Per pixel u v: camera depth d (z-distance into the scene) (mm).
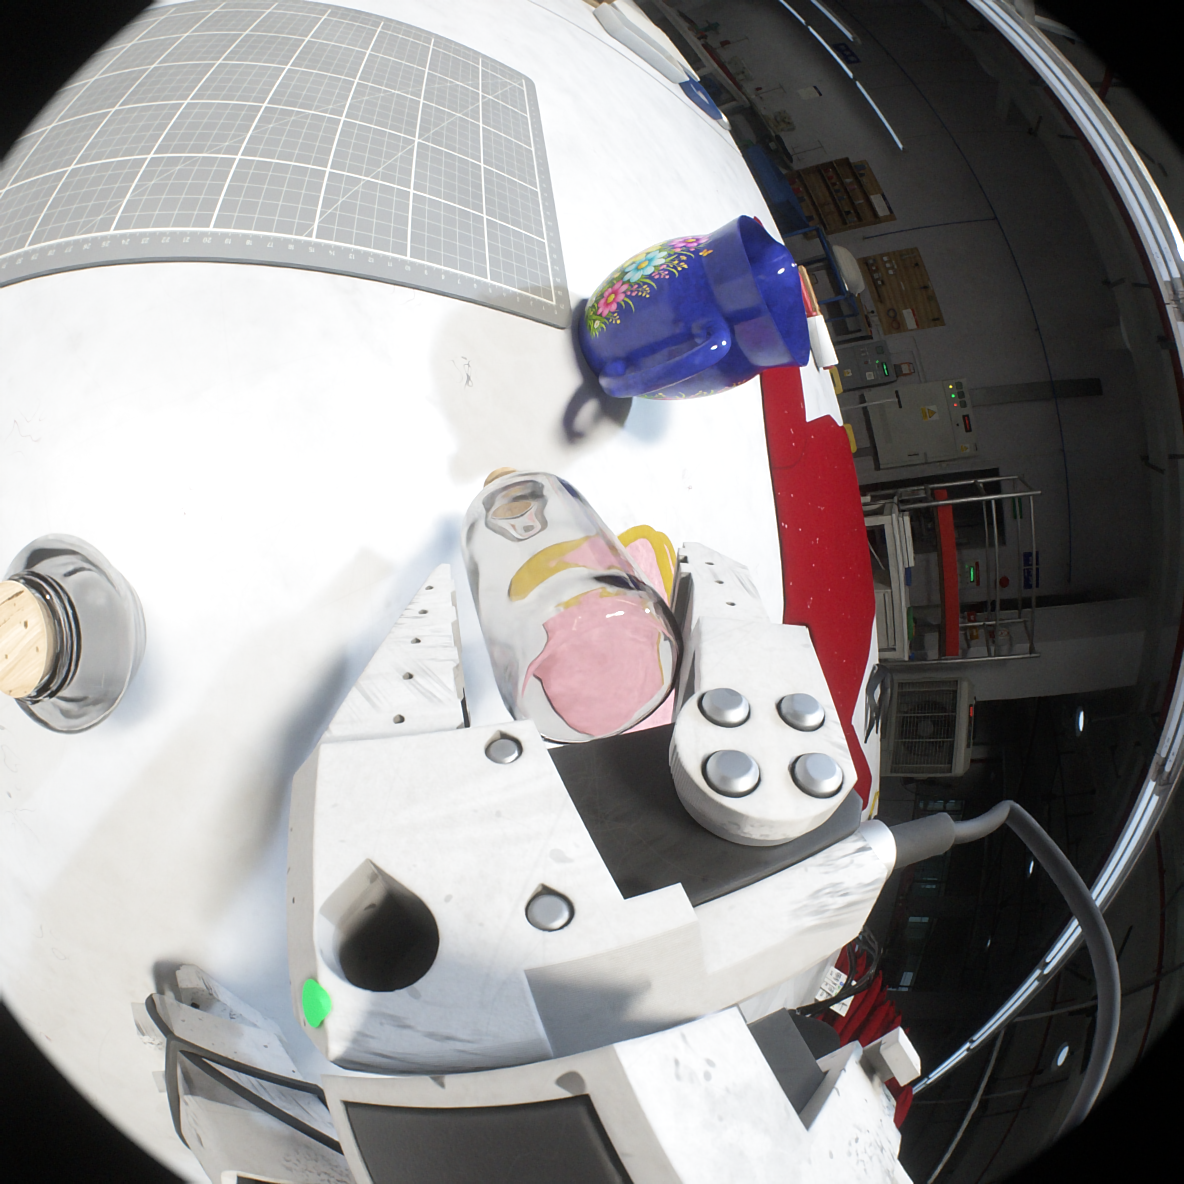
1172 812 1051
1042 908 3329
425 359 194
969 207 2977
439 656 78
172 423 110
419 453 191
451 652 79
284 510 146
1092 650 2646
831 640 661
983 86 1601
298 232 136
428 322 195
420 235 185
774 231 846
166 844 94
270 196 121
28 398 58
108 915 62
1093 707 4710
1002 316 3400
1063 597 6399
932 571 5104
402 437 185
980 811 12724
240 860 114
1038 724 8238
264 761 131
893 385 4627
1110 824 2645
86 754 77
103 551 91
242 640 131
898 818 6015
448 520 201
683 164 483
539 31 268
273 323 137
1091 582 3629
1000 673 3377
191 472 118
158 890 84
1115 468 3004
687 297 211
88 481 85
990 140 2177
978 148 2381
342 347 162
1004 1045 2855
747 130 4038
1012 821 55
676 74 538
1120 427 2778
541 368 251
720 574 109
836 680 683
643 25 542
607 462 289
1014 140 1914
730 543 415
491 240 220
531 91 250
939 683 3435
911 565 2716
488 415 221
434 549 195
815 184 3994
